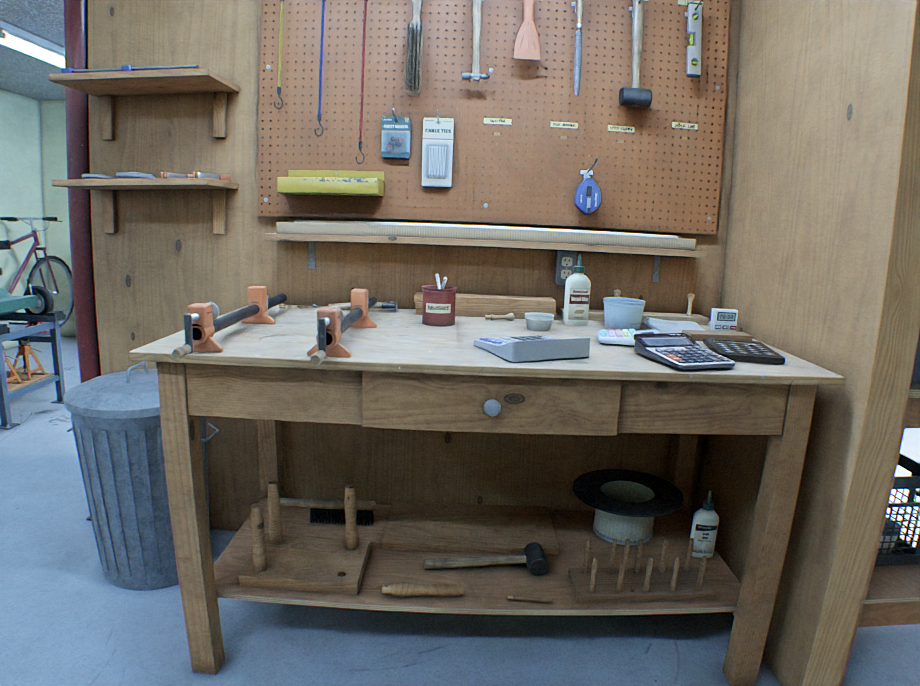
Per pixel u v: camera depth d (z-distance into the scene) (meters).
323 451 1.996
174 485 1.254
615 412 1.215
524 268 1.886
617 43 1.733
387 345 1.325
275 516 1.556
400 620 1.631
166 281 1.881
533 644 1.549
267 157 1.788
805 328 1.396
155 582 1.665
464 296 1.794
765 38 1.586
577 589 1.446
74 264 1.868
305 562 1.490
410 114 1.793
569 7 1.711
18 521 1.963
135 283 1.881
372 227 1.733
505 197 1.820
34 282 4.494
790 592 1.379
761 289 1.631
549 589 1.477
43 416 3.061
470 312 1.785
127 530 1.604
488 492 2.030
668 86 1.758
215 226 1.829
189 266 1.873
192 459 1.251
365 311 1.512
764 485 1.313
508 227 1.792
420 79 1.706
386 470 2.011
